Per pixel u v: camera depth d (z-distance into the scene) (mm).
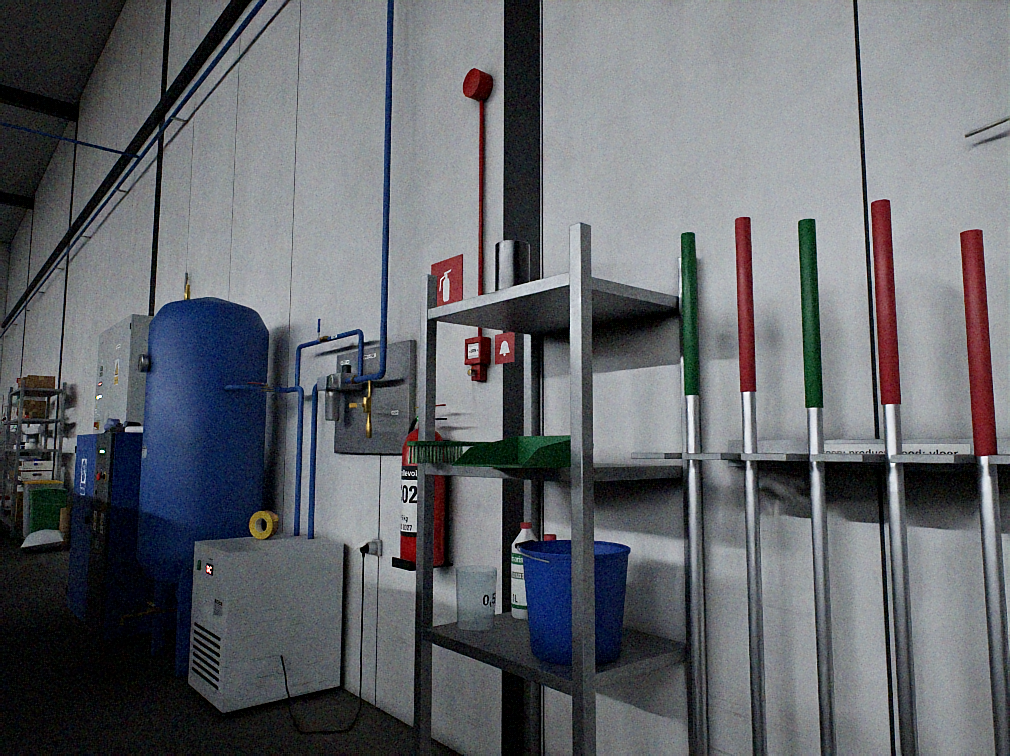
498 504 2288
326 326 3359
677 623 1731
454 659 2411
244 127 4470
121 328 5384
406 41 2956
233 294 4413
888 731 1348
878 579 1381
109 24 8289
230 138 4671
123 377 5215
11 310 15907
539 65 2278
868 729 1376
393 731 2538
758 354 1612
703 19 1794
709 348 1714
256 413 3450
